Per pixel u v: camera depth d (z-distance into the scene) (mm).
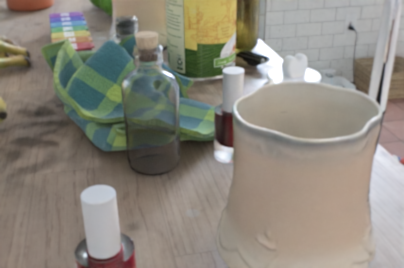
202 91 514
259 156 230
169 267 282
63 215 327
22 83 539
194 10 508
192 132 382
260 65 582
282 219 234
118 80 451
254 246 246
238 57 609
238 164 245
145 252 294
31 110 476
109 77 449
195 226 315
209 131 408
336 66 2965
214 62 535
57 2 891
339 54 2934
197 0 503
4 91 519
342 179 224
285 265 240
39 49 646
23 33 714
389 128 2473
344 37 2893
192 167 379
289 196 228
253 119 268
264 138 225
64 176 370
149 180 364
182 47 530
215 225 316
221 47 531
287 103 277
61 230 313
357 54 2960
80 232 311
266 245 239
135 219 322
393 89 2763
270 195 232
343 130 270
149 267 282
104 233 223
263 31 1487
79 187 356
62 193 350
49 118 459
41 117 461
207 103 486
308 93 274
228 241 262
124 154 398
